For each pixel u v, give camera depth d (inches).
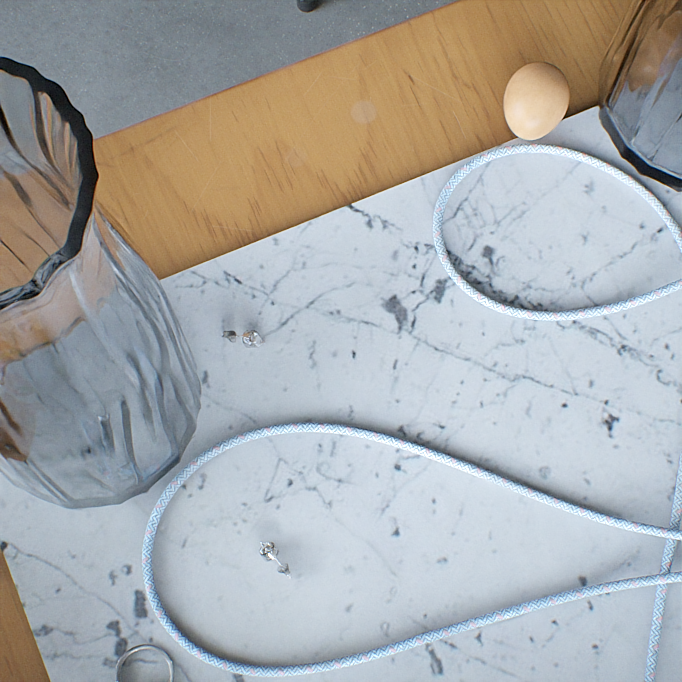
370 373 20.41
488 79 21.84
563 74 21.08
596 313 20.58
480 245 20.98
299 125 21.57
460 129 21.60
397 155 21.46
